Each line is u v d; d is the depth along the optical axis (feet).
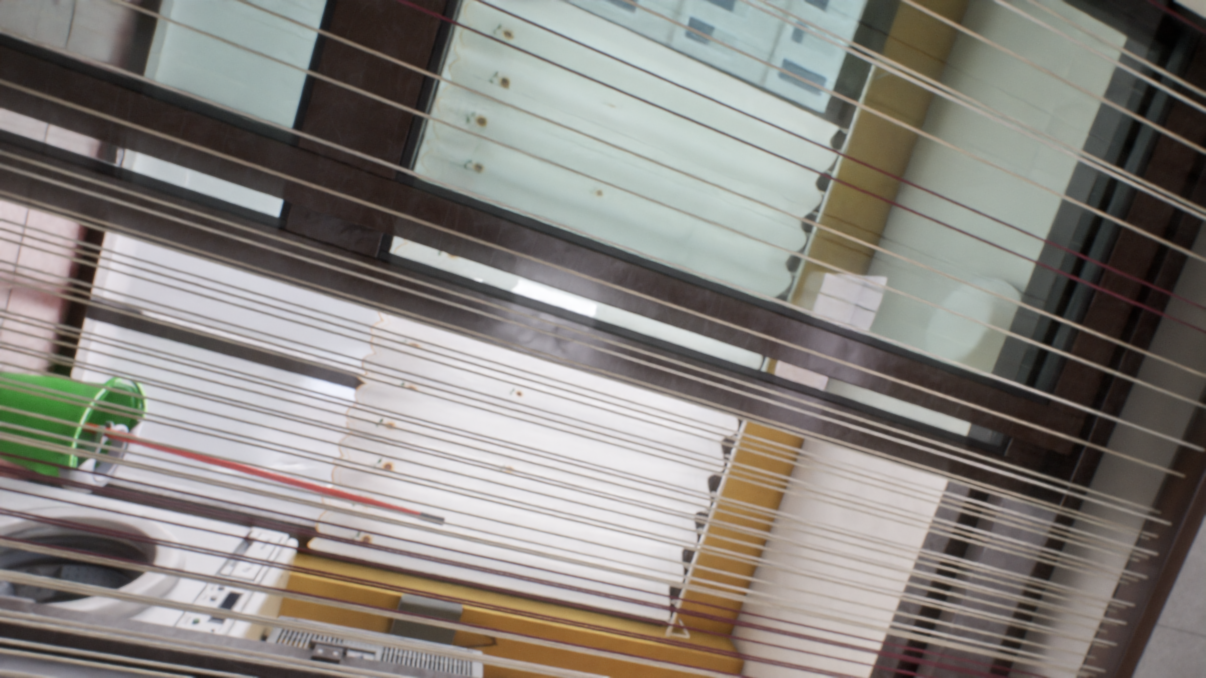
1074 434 3.033
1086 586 2.941
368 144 2.230
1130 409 2.984
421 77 2.226
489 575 6.468
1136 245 2.920
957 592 3.579
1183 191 2.923
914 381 2.815
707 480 7.301
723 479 6.866
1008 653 3.138
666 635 7.066
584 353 2.628
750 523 7.468
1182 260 2.931
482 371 6.301
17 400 4.825
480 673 4.969
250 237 2.314
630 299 2.504
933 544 3.662
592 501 6.667
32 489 4.611
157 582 3.908
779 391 2.828
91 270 5.675
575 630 6.778
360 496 5.650
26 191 2.158
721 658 7.189
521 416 6.211
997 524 3.328
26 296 5.080
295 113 2.185
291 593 2.030
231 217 2.291
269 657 2.045
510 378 6.359
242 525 6.325
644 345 2.671
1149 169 2.863
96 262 5.672
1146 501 2.807
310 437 1.977
